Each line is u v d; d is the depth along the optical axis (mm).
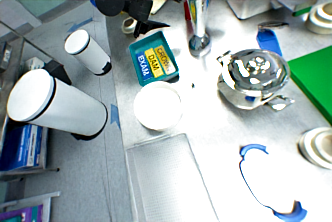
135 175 378
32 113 899
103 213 1196
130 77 515
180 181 351
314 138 279
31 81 1003
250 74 280
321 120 311
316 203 271
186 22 520
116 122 1453
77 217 1253
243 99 310
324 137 299
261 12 437
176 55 485
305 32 382
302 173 292
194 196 332
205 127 378
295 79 344
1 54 1451
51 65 1042
